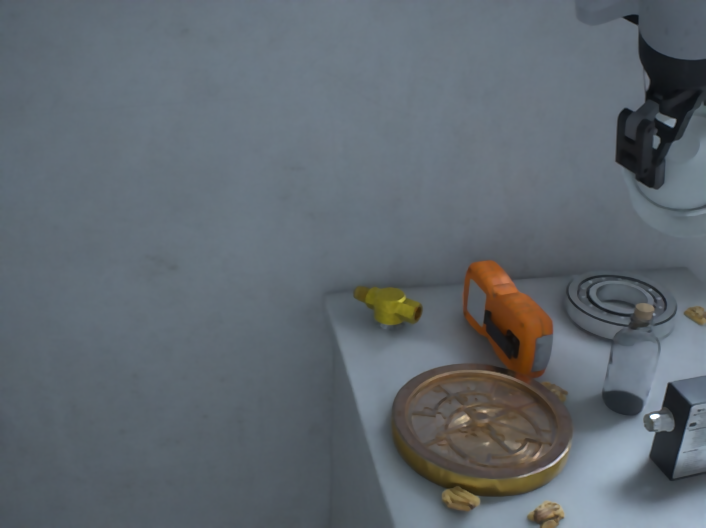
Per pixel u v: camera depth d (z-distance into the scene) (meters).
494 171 0.907
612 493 0.691
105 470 1.011
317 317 0.958
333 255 0.922
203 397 0.984
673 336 0.884
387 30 0.813
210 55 0.796
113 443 0.994
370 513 0.816
